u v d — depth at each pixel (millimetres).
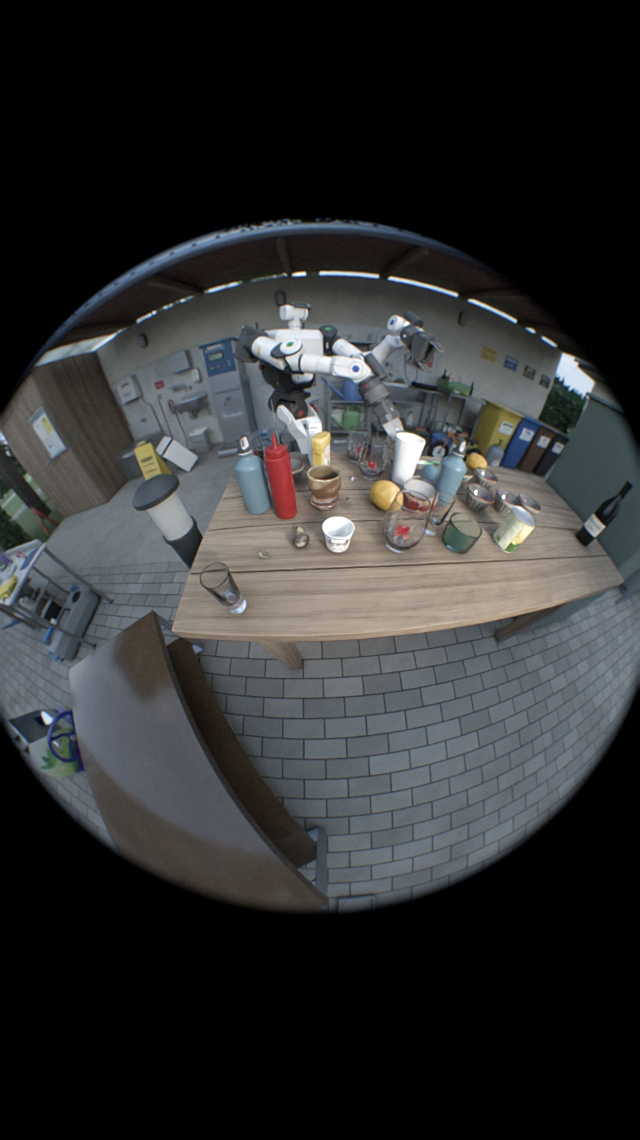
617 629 715
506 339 1261
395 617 343
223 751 620
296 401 866
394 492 455
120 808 251
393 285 1109
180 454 2180
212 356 1661
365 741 750
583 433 388
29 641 951
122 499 2250
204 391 2242
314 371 537
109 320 793
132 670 563
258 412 2634
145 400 2131
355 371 471
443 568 397
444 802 504
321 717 833
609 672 565
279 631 340
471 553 417
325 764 698
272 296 1296
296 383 770
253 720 828
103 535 1786
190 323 1406
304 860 336
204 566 432
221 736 659
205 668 981
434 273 742
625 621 715
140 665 577
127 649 610
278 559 432
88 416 1581
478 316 1151
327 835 479
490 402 1788
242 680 948
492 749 607
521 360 1419
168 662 604
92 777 288
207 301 1213
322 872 250
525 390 1781
